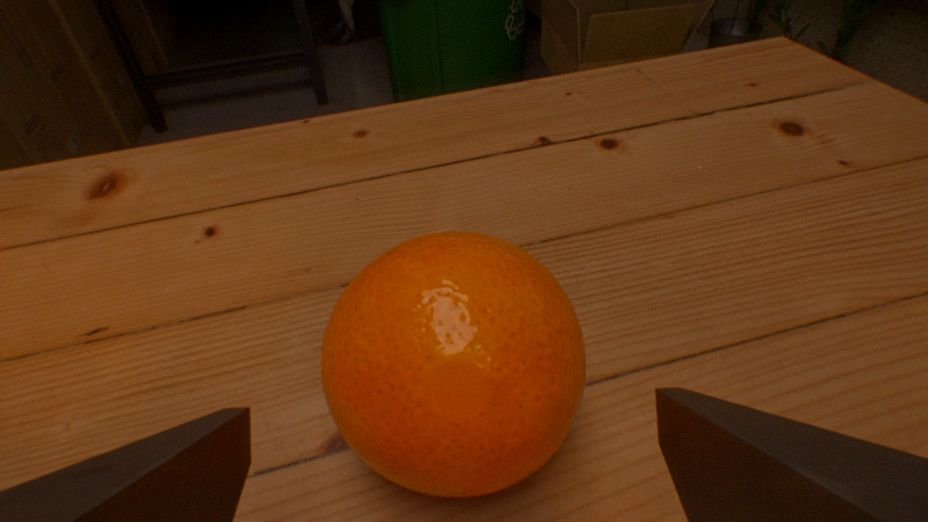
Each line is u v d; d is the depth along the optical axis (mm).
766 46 396
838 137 297
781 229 242
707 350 195
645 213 257
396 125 339
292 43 2982
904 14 1431
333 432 179
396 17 1850
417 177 292
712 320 205
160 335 217
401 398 120
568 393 130
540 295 132
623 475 162
